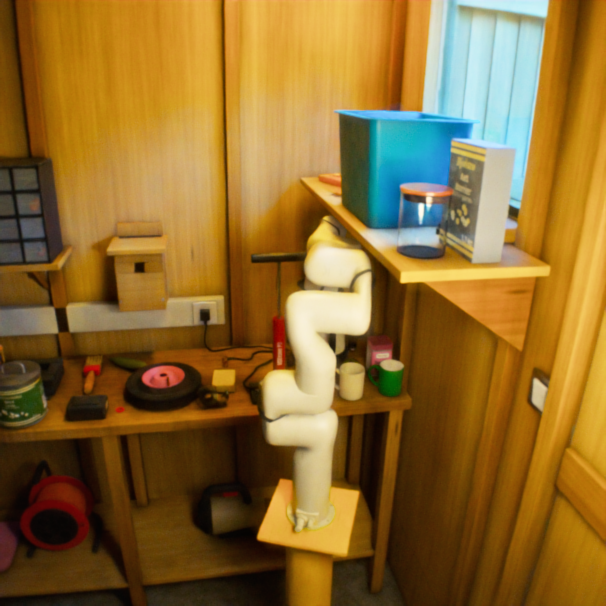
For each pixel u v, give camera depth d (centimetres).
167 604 196.5
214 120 175.3
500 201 95.9
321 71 176.3
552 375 101.0
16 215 154.2
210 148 178.3
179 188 181.1
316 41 172.5
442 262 99.5
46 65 158.8
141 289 172.3
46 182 158.2
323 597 140.2
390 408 170.1
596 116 90.5
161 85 168.0
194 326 200.4
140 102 168.6
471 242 99.0
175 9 160.7
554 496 108.3
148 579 181.7
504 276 98.3
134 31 160.6
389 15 173.9
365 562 218.9
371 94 182.3
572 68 95.5
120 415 157.6
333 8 169.7
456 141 102.5
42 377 164.3
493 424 123.8
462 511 149.8
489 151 92.0
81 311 185.6
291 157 184.9
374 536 196.1
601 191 85.5
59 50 158.1
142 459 209.2
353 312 107.7
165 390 162.8
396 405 170.2
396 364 174.7
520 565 114.7
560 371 98.6
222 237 190.3
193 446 219.6
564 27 92.9
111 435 153.9
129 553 173.7
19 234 156.4
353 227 122.1
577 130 95.7
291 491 142.3
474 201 97.0
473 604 144.2
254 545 198.5
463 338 145.4
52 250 162.5
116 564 186.9
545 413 103.7
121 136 171.2
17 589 173.3
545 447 103.9
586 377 97.9
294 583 137.9
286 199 189.9
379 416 222.4
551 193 104.6
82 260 183.1
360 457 239.2
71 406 152.8
